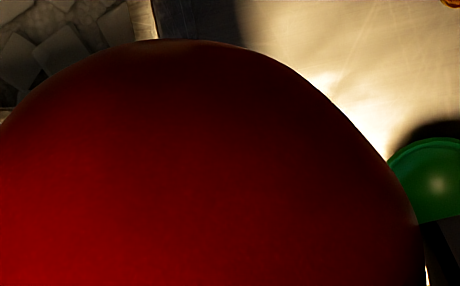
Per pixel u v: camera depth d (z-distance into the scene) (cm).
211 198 8.0
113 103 8.7
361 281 8.2
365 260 8.3
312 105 9.2
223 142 8.4
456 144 32.2
